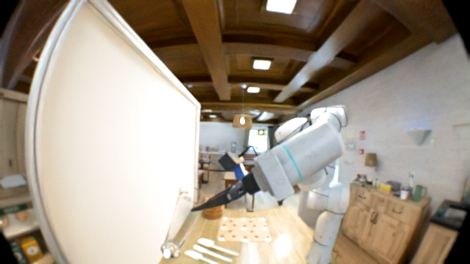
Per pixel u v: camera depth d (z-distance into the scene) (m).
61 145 0.176
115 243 0.289
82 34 0.178
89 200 0.239
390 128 1.339
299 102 4.296
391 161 1.279
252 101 4.551
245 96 4.567
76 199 0.198
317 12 1.150
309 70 2.241
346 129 2.453
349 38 1.202
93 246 0.201
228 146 7.738
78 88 0.213
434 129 0.555
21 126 0.245
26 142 0.081
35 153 0.098
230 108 4.828
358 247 1.191
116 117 0.367
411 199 0.677
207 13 1.191
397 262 0.424
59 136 0.171
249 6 1.262
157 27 1.540
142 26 1.457
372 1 0.558
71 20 0.118
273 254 0.647
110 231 0.286
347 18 0.920
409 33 0.550
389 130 1.359
